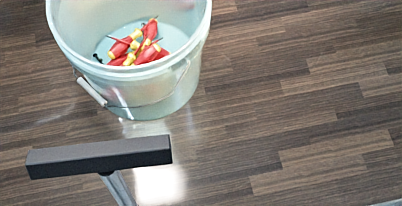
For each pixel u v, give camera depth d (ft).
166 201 3.493
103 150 1.952
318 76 3.885
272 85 3.859
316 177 3.546
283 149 3.639
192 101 3.814
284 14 4.133
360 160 3.593
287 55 3.969
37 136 3.715
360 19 4.099
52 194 3.528
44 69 3.954
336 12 4.132
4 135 3.723
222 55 3.979
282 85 3.858
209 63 3.951
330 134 3.681
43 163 1.925
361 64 3.923
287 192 3.504
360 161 3.590
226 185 3.533
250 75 3.899
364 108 3.764
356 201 3.469
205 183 3.542
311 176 3.550
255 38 4.040
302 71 3.906
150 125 3.737
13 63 3.982
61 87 3.884
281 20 4.109
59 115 3.784
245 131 3.703
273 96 3.819
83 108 3.805
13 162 3.633
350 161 3.591
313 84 3.856
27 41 4.067
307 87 3.847
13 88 3.888
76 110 3.799
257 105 3.790
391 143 3.643
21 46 4.048
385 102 3.782
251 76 3.895
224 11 4.156
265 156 3.619
